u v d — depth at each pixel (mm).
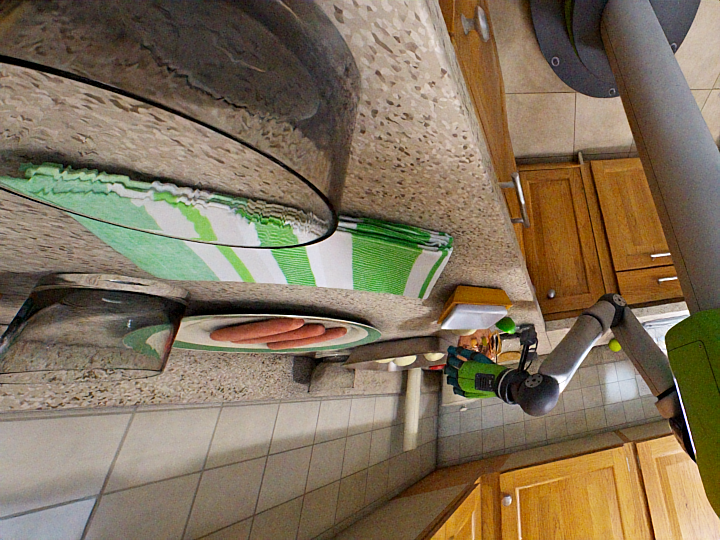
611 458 1030
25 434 314
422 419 1162
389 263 302
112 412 375
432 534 604
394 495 924
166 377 422
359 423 812
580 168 1231
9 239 202
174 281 285
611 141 1271
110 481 367
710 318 338
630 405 1401
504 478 976
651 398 1423
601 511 966
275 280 299
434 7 138
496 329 734
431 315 531
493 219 280
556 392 452
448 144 191
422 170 208
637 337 641
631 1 647
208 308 352
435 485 967
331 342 538
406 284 346
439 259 291
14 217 186
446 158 201
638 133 569
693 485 1021
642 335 645
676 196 468
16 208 180
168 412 428
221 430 490
